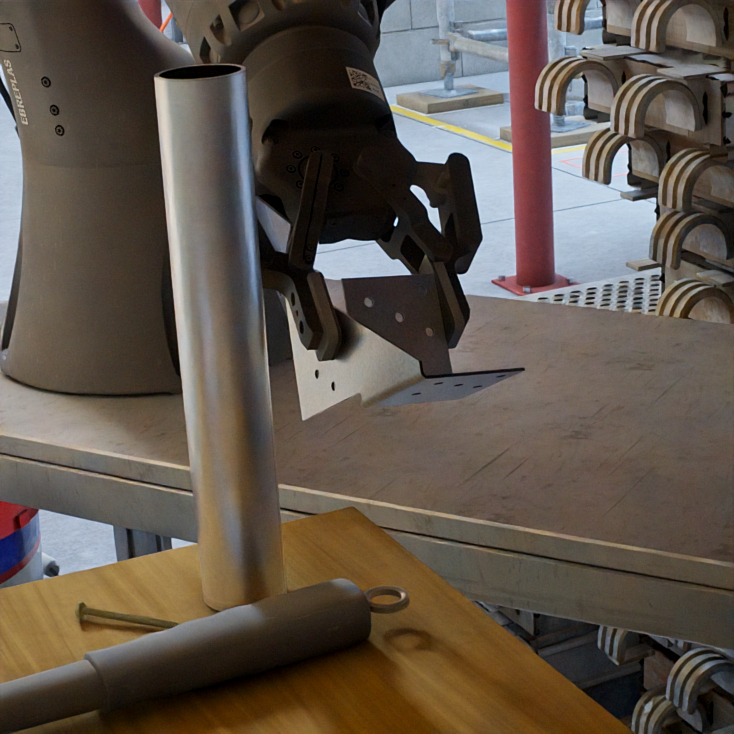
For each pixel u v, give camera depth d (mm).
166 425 1179
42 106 1217
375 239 869
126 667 726
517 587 1008
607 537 973
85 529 2837
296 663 771
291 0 875
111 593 846
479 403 1185
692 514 994
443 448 1112
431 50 6495
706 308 1643
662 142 1611
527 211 3883
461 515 1013
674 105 1477
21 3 1178
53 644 798
